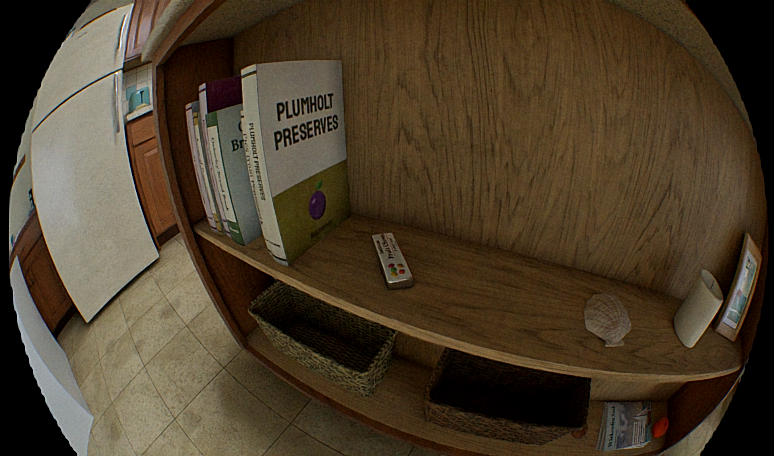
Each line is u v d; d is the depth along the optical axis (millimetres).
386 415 470
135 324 705
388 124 340
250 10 241
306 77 265
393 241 346
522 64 219
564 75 200
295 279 310
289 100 257
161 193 1132
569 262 308
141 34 569
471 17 211
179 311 832
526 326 237
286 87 246
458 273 314
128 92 870
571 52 177
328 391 519
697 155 114
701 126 87
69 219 426
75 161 398
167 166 334
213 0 120
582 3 123
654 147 167
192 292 940
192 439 394
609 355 179
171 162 340
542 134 253
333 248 364
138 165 914
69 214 422
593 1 111
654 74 115
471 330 242
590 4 117
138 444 256
